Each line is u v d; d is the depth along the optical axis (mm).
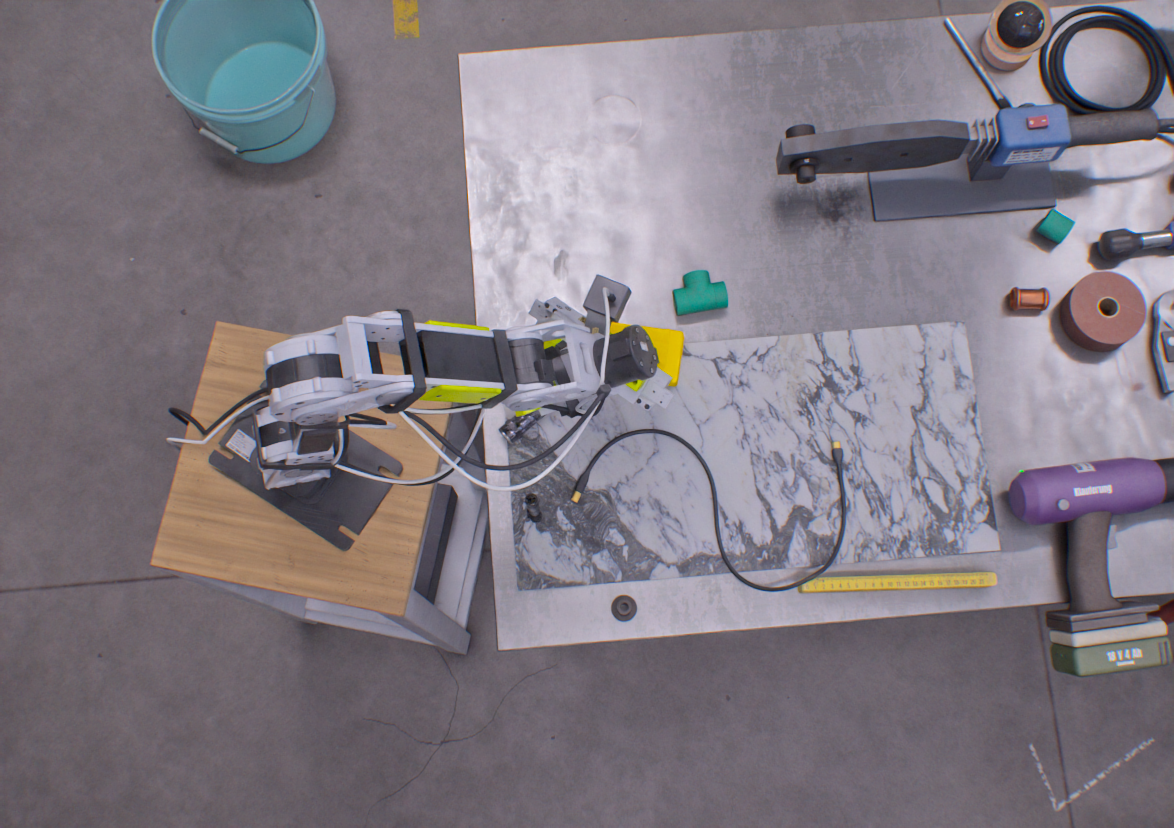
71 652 2522
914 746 2473
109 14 2835
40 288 2692
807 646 2516
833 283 1782
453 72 2798
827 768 2464
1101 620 1625
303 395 1312
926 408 1738
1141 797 2449
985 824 2440
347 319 1294
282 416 1350
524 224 1804
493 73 1857
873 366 1752
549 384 1463
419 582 2299
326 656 2517
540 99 1847
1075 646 1622
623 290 1579
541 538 1701
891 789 2455
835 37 1867
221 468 1698
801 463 1722
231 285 2691
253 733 2485
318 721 2489
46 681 2510
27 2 2843
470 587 2409
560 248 1796
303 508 1685
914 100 1844
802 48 1863
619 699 2496
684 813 2447
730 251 1794
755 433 1731
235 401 1728
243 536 1687
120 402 2635
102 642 2526
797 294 1779
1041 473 1652
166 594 2546
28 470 2605
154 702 2499
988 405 1742
